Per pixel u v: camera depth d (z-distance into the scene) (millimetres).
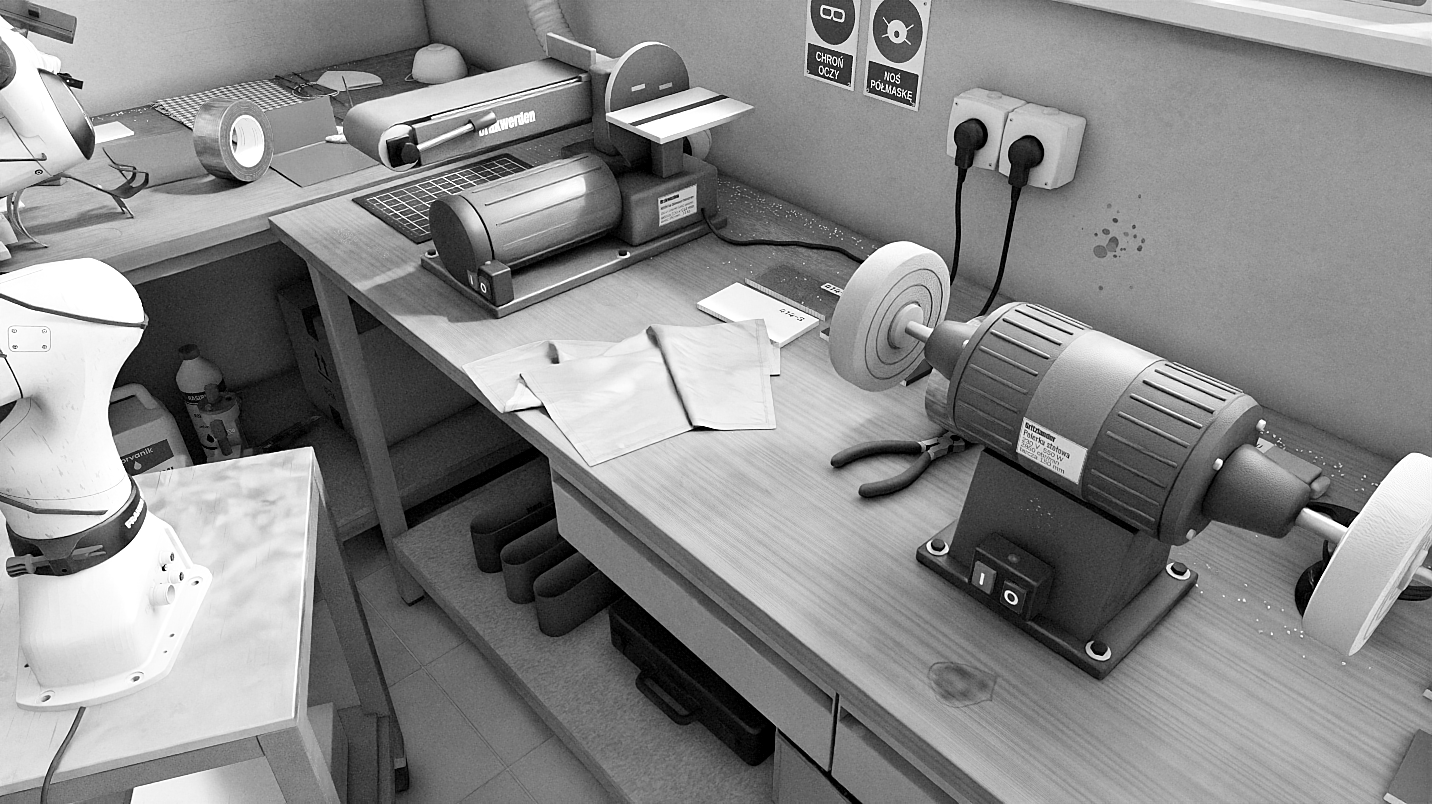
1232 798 755
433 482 2136
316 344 2131
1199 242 1165
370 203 1625
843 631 888
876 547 974
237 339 2377
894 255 920
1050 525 855
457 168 1744
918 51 1347
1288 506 724
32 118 1163
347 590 1446
